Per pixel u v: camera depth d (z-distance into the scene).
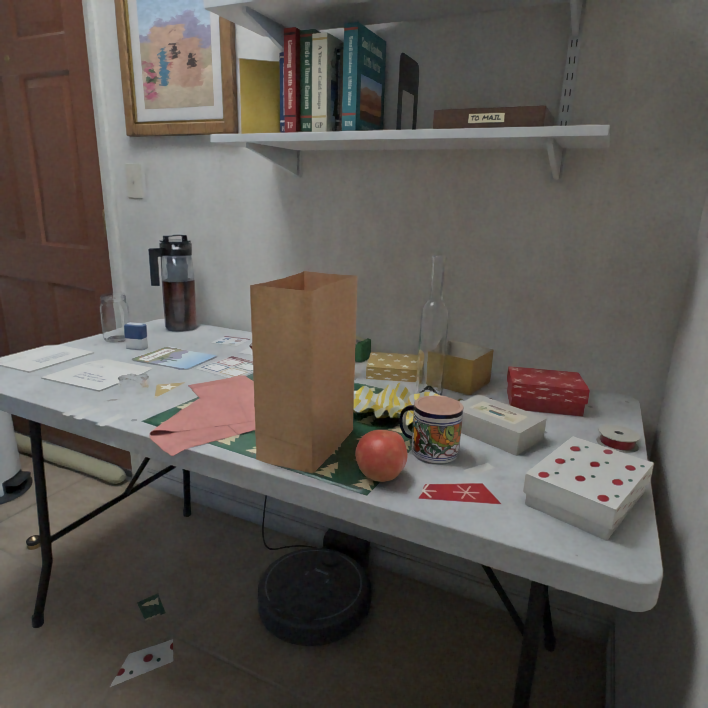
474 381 1.195
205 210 1.653
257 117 1.328
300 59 1.201
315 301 0.767
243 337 1.602
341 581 1.506
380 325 1.484
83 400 1.093
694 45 1.030
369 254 1.444
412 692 1.270
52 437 2.340
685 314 1.091
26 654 1.340
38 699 1.224
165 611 1.490
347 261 1.479
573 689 1.291
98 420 1.001
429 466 0.869
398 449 0.793
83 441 2.245
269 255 1.589
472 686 1.291
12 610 1.476
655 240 1.140
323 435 0.863
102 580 1.600
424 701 1.249
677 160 1.087
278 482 0.829
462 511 0.747
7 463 1.988
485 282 1.324
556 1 1.081
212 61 1.493
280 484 0.829
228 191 1.597
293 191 1.499
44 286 2.100
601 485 0.729
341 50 1.172
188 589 1.575
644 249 1.153
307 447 0.825
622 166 1.133
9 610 1.476
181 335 1.602
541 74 1.156
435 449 0.869
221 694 1.250
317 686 1.278
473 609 1.533
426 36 1.241
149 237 1.785
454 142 1.099
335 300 0.849
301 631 1.351
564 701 1.260
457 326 1.385
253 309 0.798
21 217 2.071
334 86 1.207
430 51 1.245
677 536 0.833
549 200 1.212
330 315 0.832
